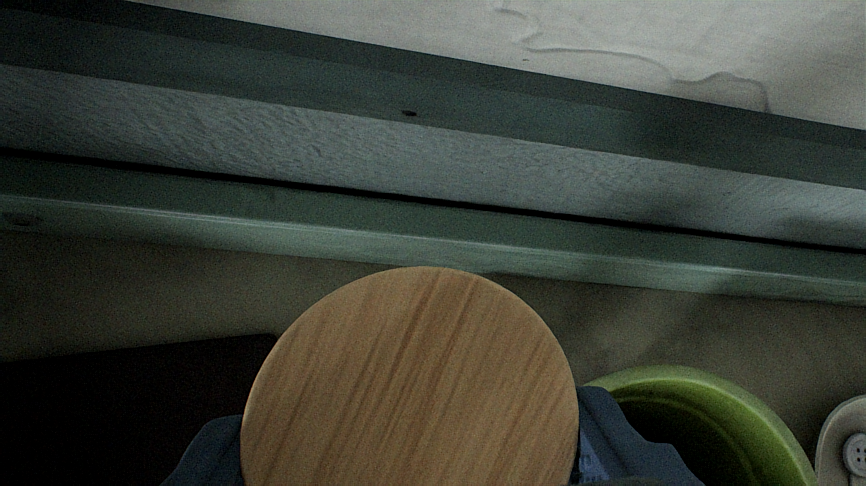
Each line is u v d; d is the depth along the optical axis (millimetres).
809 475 241
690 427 275
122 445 269
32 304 276
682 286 346
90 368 272
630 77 168
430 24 148
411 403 125
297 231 260
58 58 153
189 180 250
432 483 123
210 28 148
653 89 174
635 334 350
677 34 148
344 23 149
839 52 153
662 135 185
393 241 270
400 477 122
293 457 118
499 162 231
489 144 216
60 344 276
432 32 151
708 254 306
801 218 284
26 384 265
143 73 158
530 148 218
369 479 120
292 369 121
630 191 257
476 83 164
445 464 125
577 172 238
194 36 147
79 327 279
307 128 208
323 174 251
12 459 258
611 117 179
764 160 198
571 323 341
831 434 364
